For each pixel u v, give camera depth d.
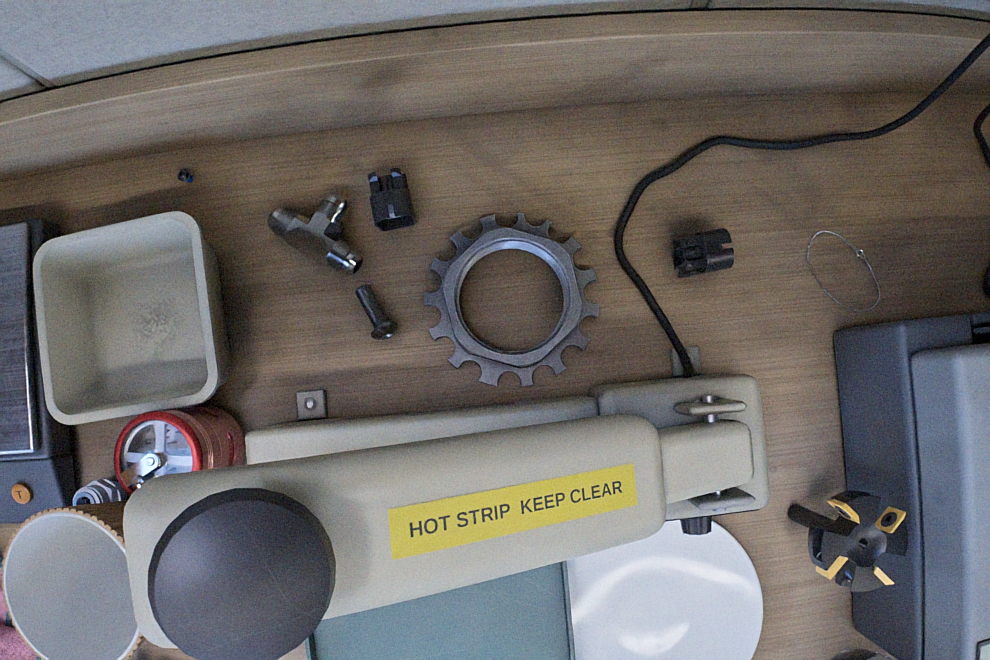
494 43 0.333
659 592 0.400
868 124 0.422
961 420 0.288
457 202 0.420
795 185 0.420
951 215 0.419
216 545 0.164
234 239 0.420
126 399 0.405
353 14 0.330
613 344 0.415
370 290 0.409
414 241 0.419
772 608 0.406
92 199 0.422
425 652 0.343
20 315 0.377
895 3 0.342
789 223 0.419
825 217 0.419
